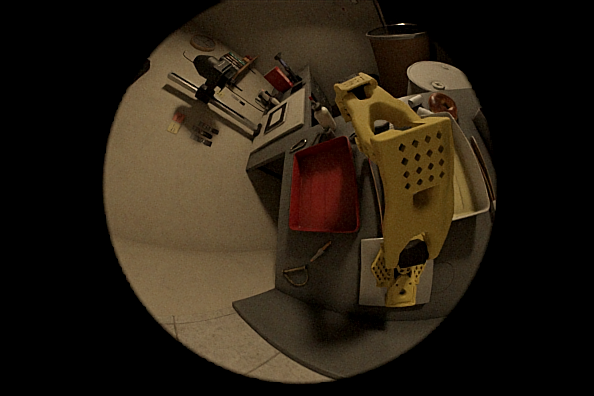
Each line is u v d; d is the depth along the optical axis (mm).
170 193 433
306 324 148
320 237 285
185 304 117
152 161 346
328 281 231
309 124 623
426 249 68
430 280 96
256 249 858
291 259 312
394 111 75
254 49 831
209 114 664
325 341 98
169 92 371
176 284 164
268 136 801
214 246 597
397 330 75
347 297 189
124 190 192
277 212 1138
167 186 421
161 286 117
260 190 1013
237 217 789
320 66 1078
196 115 577
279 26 592
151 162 340
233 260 539
